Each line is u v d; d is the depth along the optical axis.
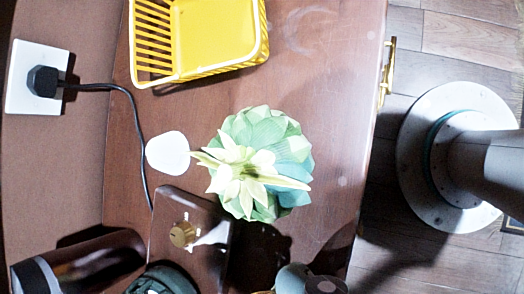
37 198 0.353
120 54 0.441
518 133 0.439
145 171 0.429
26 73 0.303
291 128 0.276
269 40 0.354
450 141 0.808
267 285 0.369
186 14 0.390
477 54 0.878
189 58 0.391
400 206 1.000
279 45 0.350
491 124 0.758
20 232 0.328
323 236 0.342
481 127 0.770
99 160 0.462
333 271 0.339
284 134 0.265
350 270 1.070
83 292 0.310
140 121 0.429
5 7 0.262
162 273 0.335
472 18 0.875
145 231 0.435
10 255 0.313
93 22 0.399
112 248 0.377
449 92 0.881
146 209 0.432
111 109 0.451
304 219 0.349
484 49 0.867
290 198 0.267
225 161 0.255
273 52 0.353
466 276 0.916
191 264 0.365
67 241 0.411
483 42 0.867
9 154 0.304
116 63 0.445
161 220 0.378
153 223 0.383
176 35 0.394
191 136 0.398
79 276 0.308
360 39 0.317
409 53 0.966
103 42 0.427
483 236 0.893
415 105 0.924
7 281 0.307
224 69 0.341
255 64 0.349
